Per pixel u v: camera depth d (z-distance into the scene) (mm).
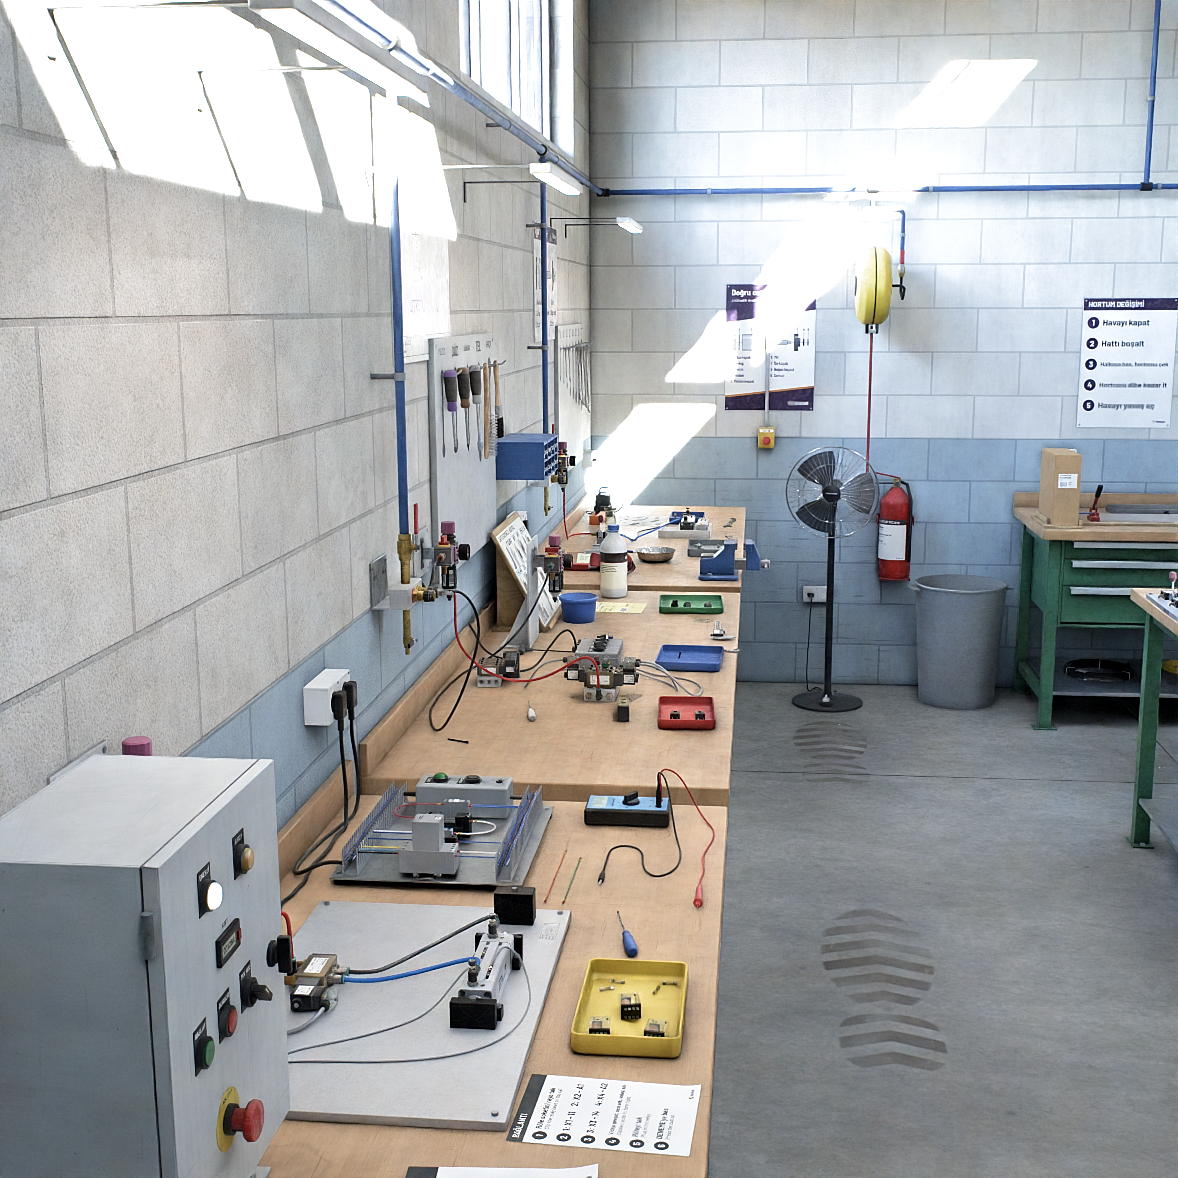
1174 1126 3262
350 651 2865
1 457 1526
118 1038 1262
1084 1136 3223
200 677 2088
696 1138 1660
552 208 5564
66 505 1672
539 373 5300
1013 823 5169
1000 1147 3182
